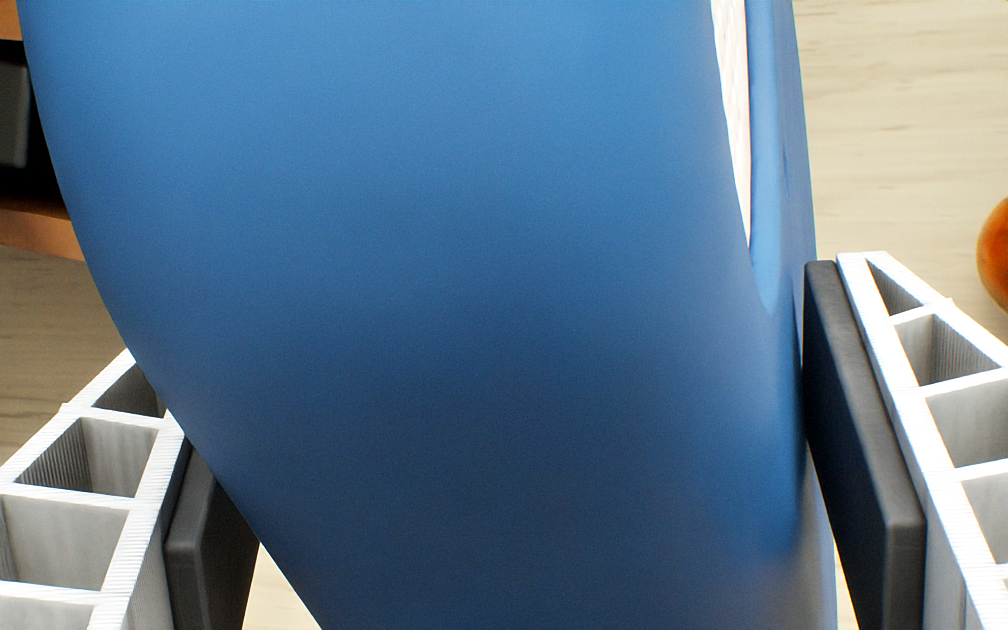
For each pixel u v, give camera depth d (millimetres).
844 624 330
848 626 330
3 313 409
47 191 365
